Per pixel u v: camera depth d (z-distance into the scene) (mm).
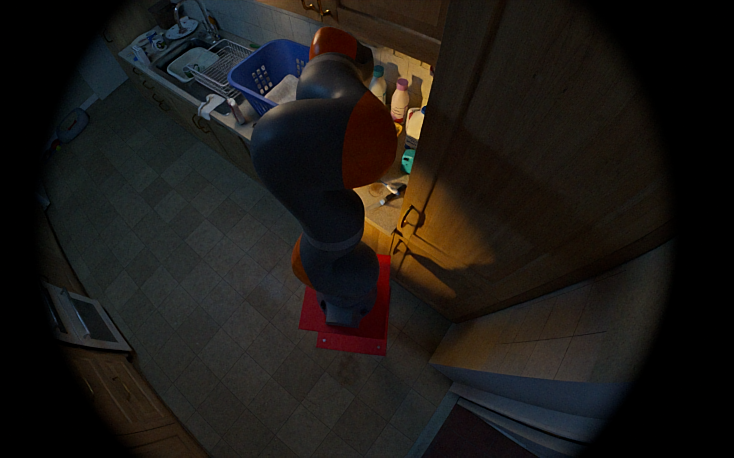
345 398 1694
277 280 2026
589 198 493
